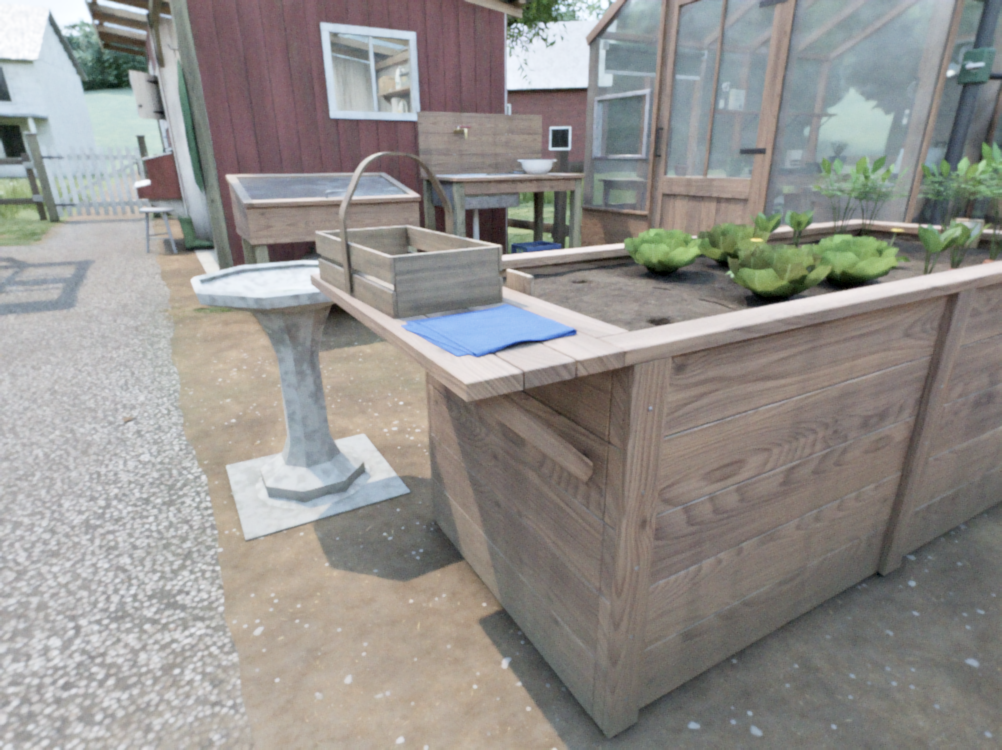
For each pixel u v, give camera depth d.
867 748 1.049
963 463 1.541
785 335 0.991
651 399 0.846
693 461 0.968
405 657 1.236
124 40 7.888
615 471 0.894
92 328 3.638
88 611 1.374
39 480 1.932
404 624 1.323
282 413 2.416
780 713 1.112
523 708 1.121
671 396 0.893
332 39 6.350
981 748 1.052
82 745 1.065
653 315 1.151
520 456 1.157
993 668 1.211
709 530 1.052
